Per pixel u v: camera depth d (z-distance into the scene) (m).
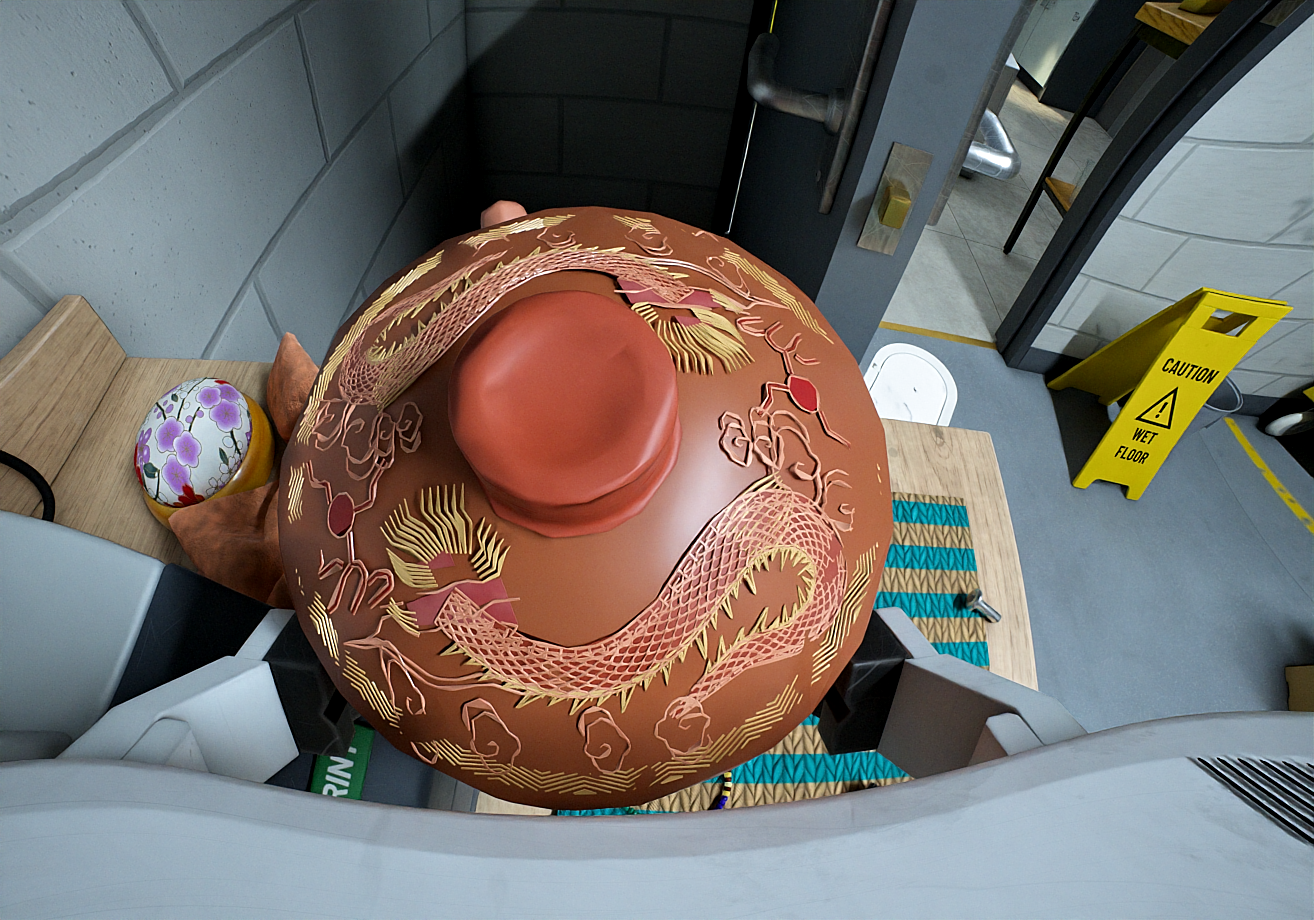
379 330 0.081
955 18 0.206
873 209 0.303
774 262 0.572
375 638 0.068
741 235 1.023
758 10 0.937
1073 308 1.425
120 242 0.334
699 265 0.084
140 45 0.321
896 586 0.290
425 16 0.796
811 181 0.429
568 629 0.062
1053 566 1.305
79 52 0.288
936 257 1.909
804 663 0.071
